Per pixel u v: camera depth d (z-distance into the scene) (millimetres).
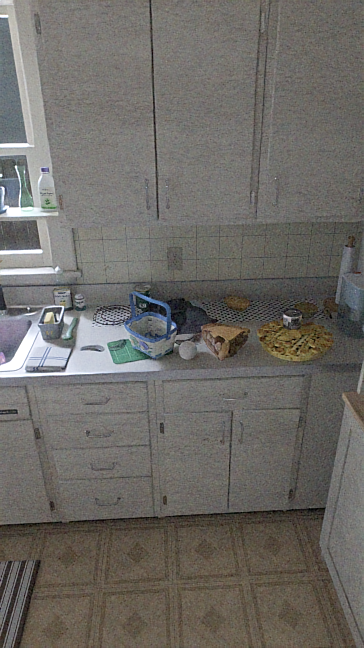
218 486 1995
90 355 1781
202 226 2077
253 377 1747
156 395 1769
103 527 2145
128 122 1574
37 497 1967
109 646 1685
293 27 1472
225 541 2071
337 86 1558
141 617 1776
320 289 2240
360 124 1618
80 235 2066
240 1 1433
